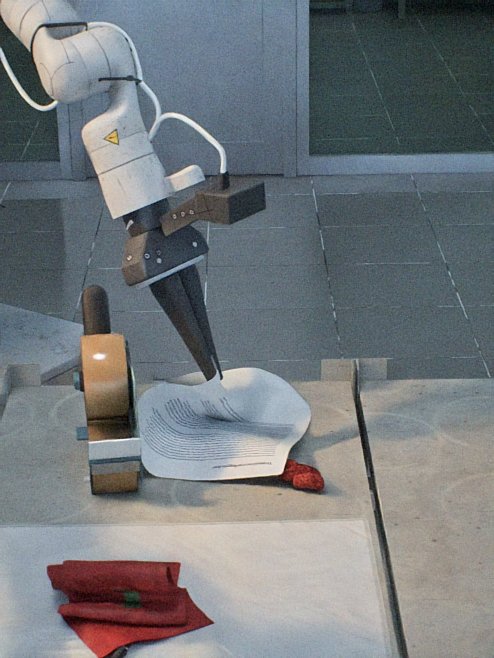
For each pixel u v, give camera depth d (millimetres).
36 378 1934
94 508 1636
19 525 1603
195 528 1591
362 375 1937
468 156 6362
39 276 5287
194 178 1662
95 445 1606
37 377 1934
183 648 1387
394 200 6044
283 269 5314
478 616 1430
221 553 1543
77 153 6314
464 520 1600
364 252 5469
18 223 5843
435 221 5788
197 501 1647
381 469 1710
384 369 1934
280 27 6152
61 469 1722
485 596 1462
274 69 6218
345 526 1590
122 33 1700
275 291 5114
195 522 1605
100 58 1658
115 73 1672
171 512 1626
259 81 6253
